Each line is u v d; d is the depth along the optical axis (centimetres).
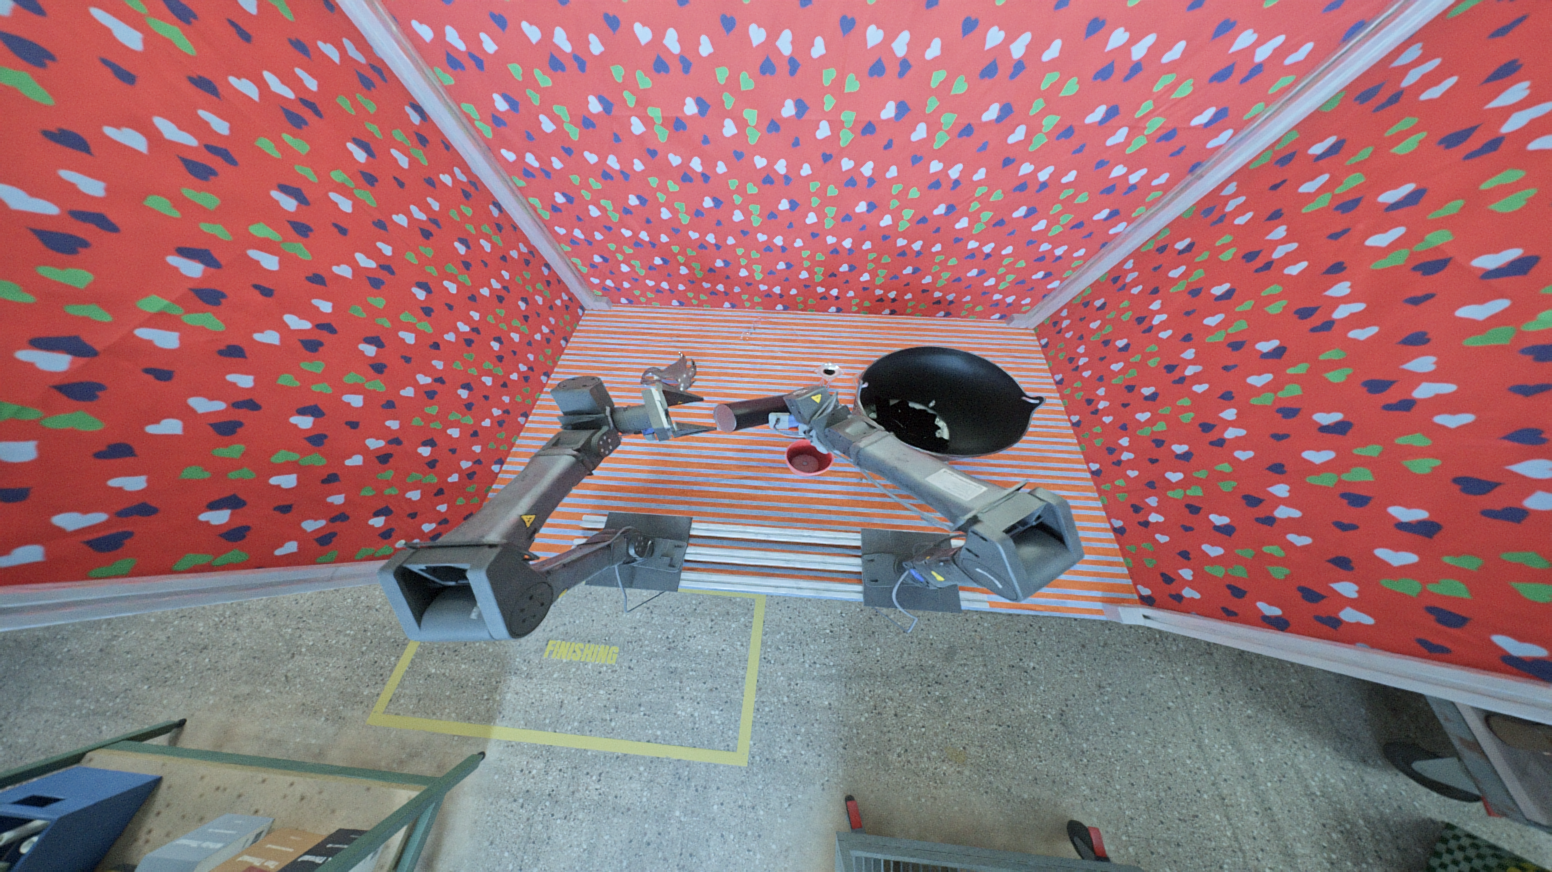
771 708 112.3
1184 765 105.0
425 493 61.4
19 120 27.0
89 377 30.7
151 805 89.7
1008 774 104.2
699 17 45.1
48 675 117.8
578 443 42.3
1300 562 45.2
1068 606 63.7
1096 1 41.7
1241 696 113.2
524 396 82.6
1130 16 42.6
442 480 64.3
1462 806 100.3
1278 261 50.0
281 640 122.6
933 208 68.7
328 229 45.3
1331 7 40.9
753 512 72.8
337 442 48.4
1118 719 110.5
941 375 74.1
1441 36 38.7
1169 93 49.4
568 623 124.7
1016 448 80.0
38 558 29.3
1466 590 34.3
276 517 43.2
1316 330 45.8
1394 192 40.8
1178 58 45.9
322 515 47.6
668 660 119.0
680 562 63.7
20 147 27.1
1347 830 98.0
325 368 46.4
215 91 35.7
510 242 74.2
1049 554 28.6
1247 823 98.8
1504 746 88.8
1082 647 120.2
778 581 63.4
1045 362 92.8
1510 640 32.1
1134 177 60.6
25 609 27.7
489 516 30.4
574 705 113.0
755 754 106.7
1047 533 31.0
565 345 96.0
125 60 30.9
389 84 50.3
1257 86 48.1
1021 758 106.0
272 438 42.2
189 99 34.2
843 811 100.4
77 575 31.0
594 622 124.9
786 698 113.6
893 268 84.4
